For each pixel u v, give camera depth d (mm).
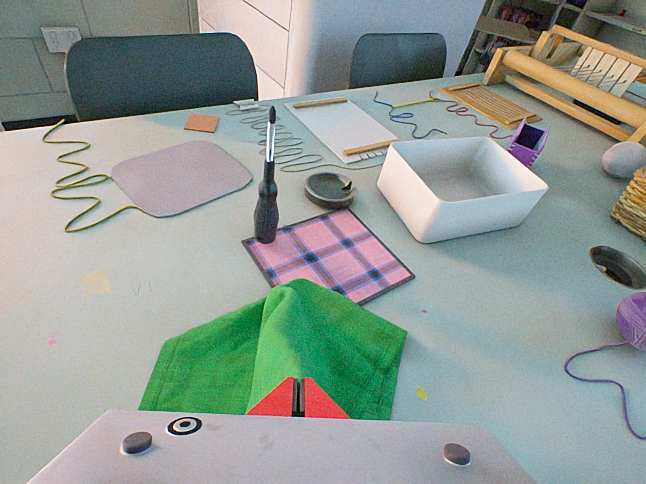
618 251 494
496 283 412
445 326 358
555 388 329
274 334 232
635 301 365
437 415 293
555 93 946
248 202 441
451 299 384
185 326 312
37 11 1254
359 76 819
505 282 416
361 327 331
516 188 493
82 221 376
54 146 455
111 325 302
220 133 540
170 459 75
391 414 288
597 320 397
